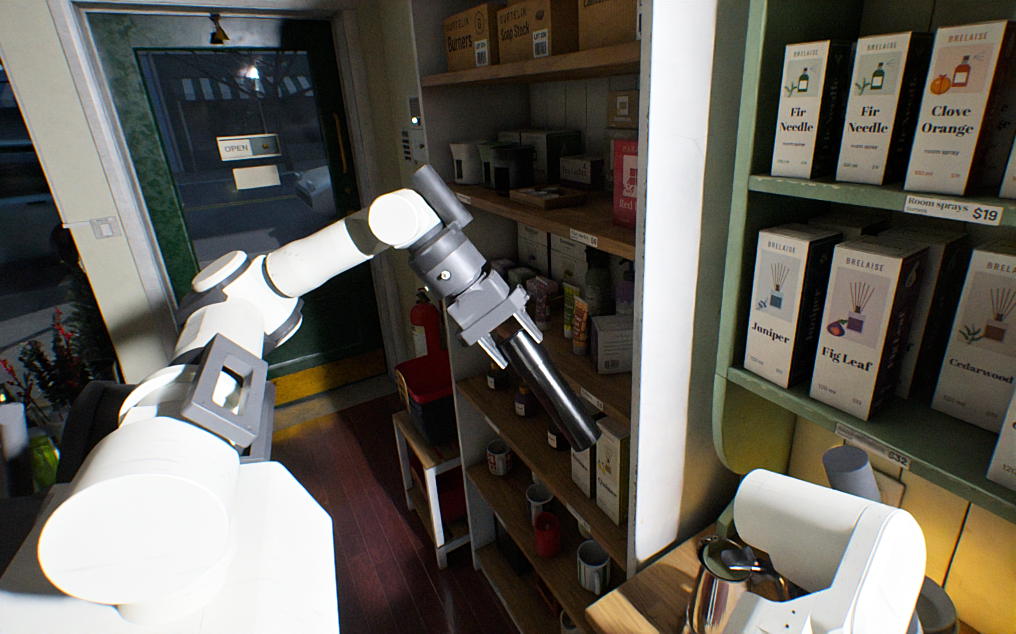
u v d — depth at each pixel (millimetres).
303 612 301
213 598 281
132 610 259
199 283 653
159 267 2360
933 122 502
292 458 2542
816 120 600
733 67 708
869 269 592
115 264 2205
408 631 1683
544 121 1432
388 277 2868
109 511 207
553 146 1257
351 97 2578
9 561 282
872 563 335
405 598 1796
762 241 696
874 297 595
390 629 1692
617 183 833
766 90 650
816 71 587
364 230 735
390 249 2828
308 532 363
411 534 2061
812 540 376
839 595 331
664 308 770
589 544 1317
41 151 1984
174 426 241
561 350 1086
